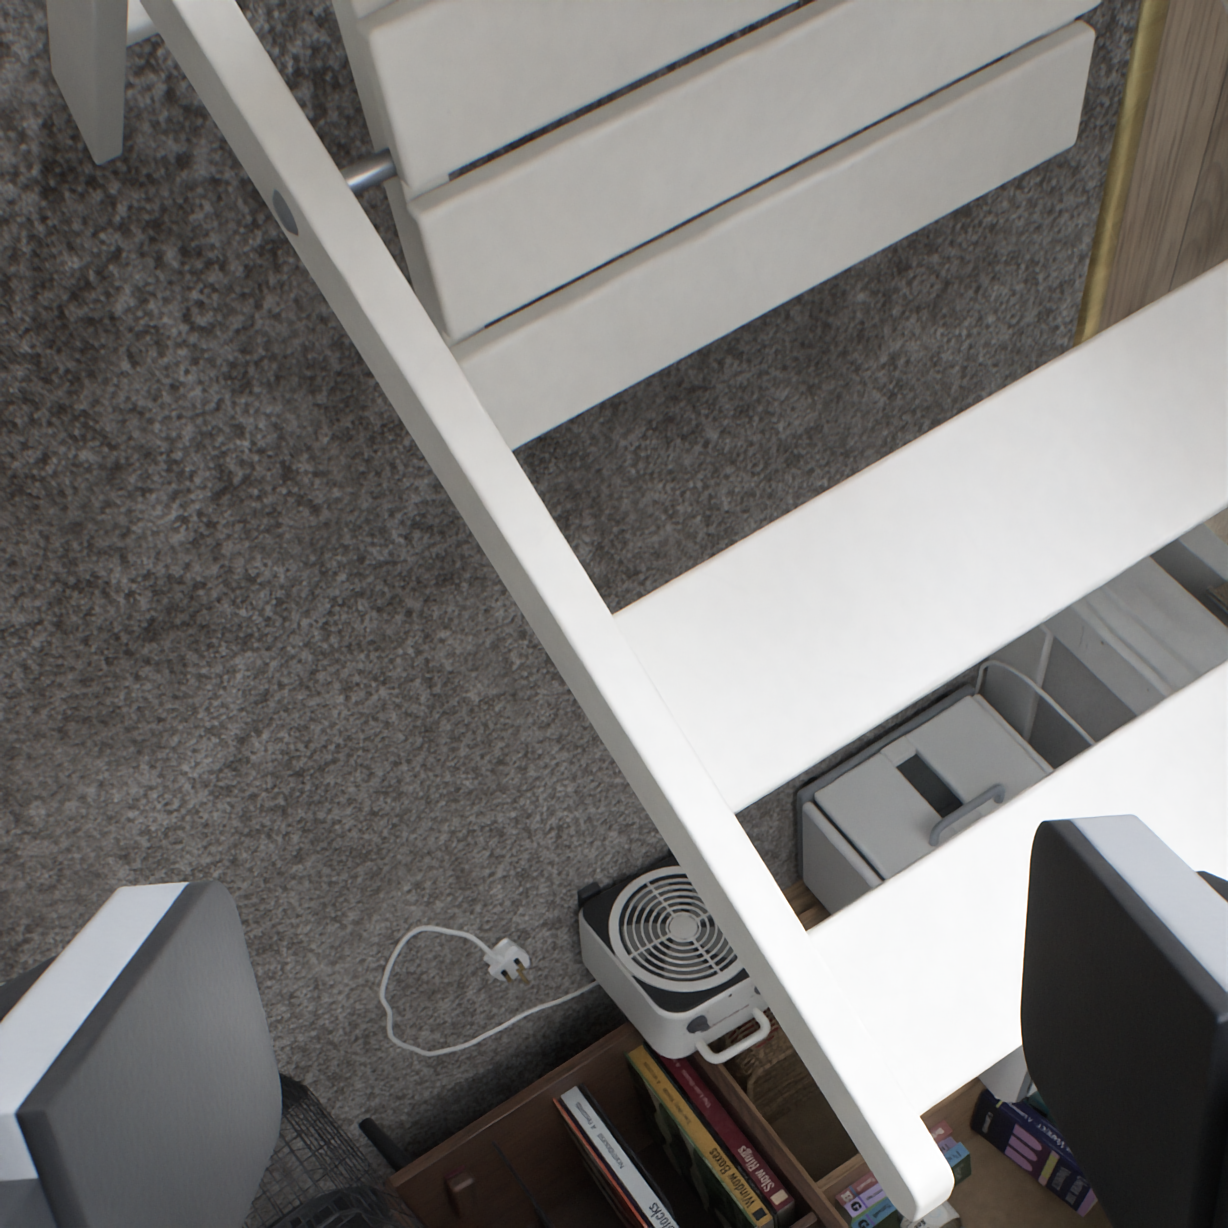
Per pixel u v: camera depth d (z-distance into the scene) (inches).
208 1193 3.63
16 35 28.40
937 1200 19.70
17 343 32.97
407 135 17.23
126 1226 3.08
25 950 48.41
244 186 33.29
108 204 31.83
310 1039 63.44
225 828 49.67
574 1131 72.27
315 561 43.01
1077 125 23.87
